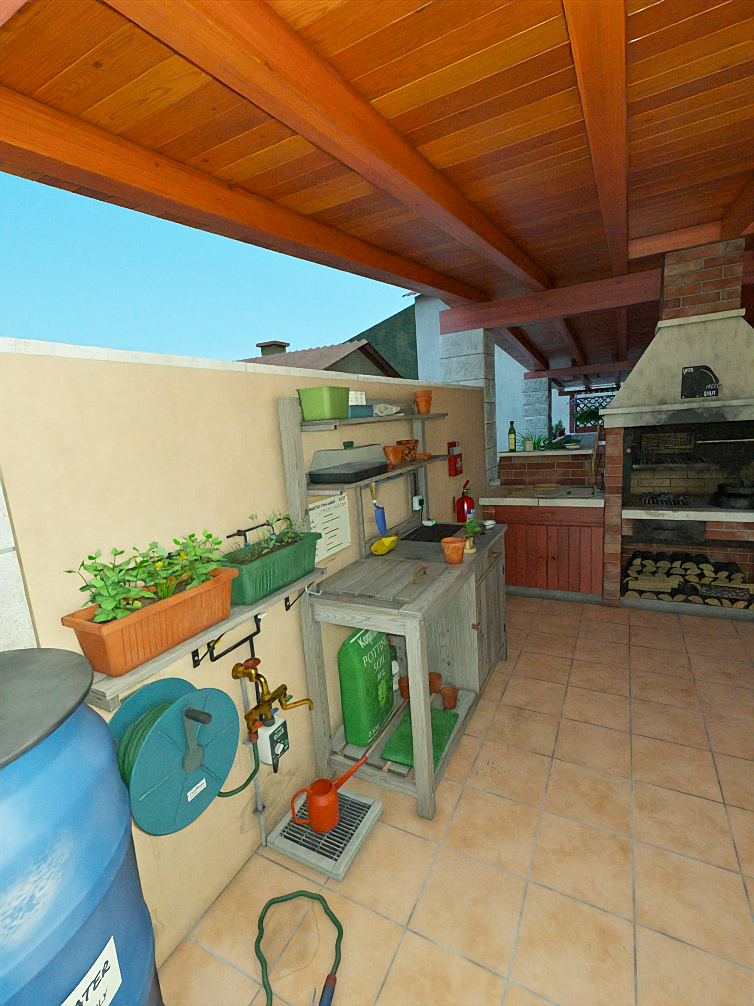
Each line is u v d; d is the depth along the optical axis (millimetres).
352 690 2104
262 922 1538
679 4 1079
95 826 724
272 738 1635
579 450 4167
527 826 1825
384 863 1718
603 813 1859
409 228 2414
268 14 936
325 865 1683
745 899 1513
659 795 1924
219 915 1582
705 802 1877
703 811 1838
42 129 1146
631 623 3418
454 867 1683
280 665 1921
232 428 1657
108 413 1261
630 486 3741
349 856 1712
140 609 1147
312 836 1827
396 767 1991
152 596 1176
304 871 1711
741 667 2775
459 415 3917
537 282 3773
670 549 4045
